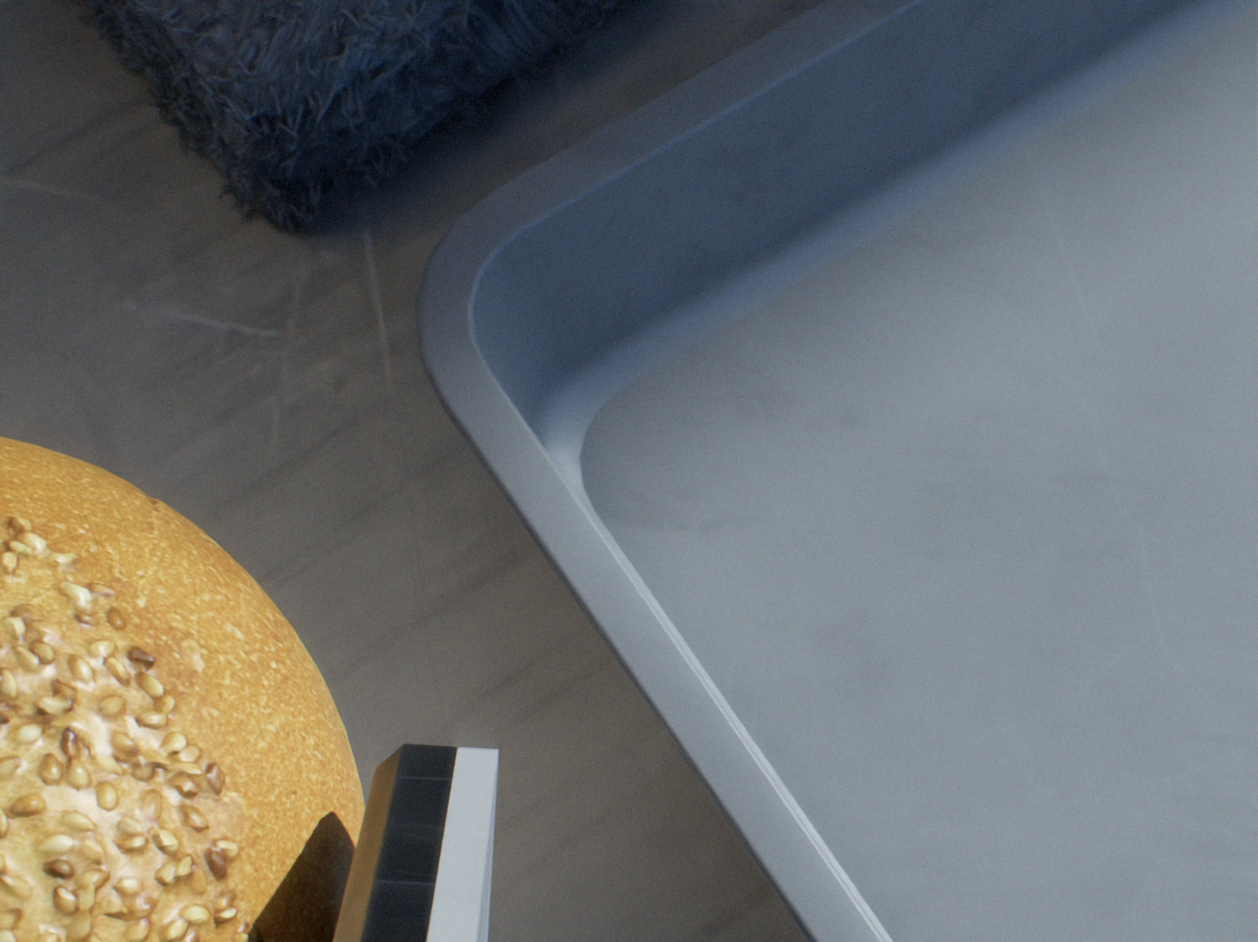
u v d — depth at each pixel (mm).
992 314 474
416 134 458
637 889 439
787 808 384
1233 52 495
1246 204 486
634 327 459
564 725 445
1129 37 488
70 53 473
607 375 461
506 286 416
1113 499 466
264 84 414
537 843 439
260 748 190
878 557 458
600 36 485
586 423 459
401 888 165
